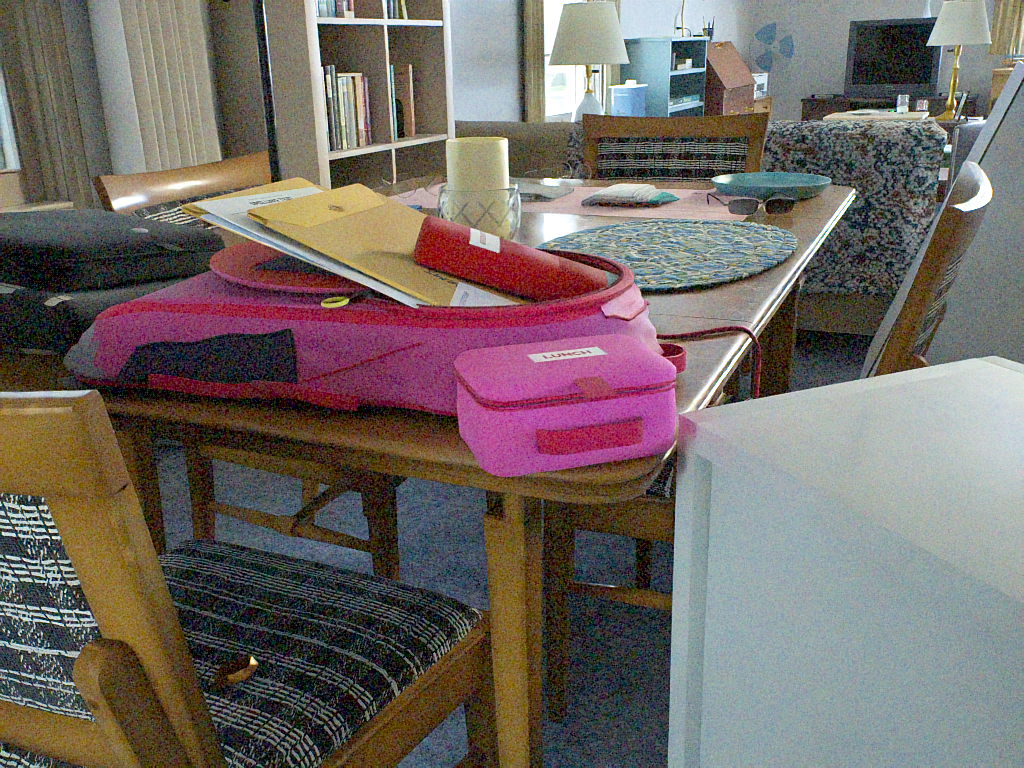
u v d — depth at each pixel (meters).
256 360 0.907
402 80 3.300
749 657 0.811
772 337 1.850
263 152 2.063
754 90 6.954
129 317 0.951
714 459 0.781
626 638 1.872
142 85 2.478
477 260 0.945
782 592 0.756
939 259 1.182
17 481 0.630
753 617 0.797
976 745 0.604
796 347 3.622
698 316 1.179
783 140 3.230
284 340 0.901
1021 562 0.576
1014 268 2.316
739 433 0.774
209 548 1.268
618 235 1.665
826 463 0.715
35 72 2.397
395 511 1.673
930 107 7.670
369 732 0.975
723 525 0.815
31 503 0.645
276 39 2.751
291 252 0.910
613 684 1.739
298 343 0.900
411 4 3.357
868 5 8.132
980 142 2.569
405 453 0.819
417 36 3.382
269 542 2.276
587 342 0.812
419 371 0.865
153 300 0.949
